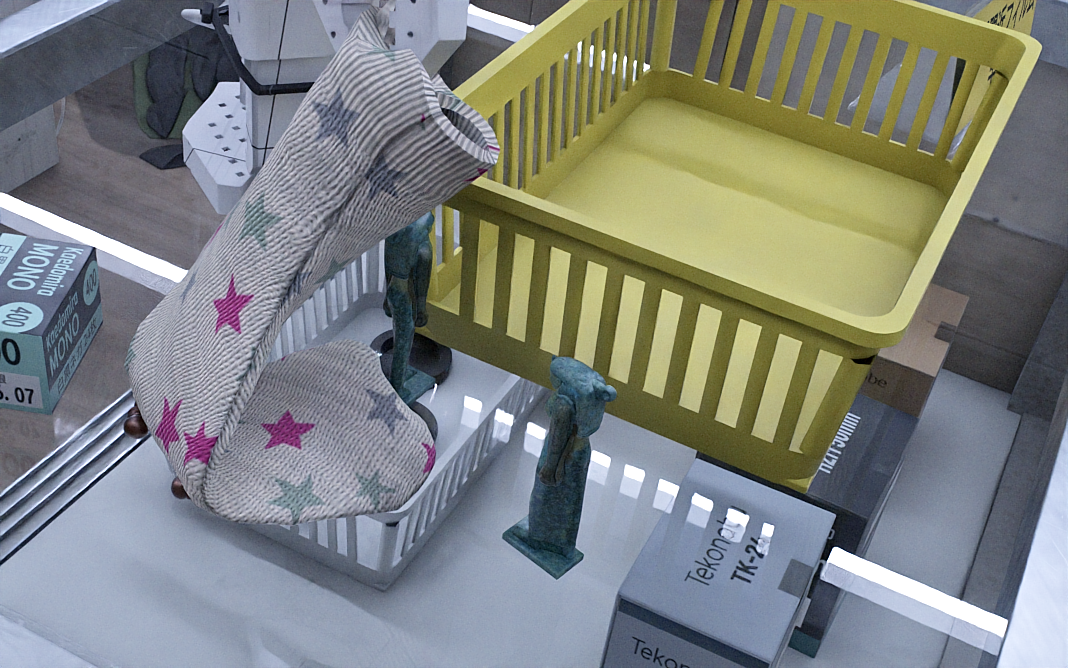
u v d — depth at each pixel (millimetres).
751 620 608
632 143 659
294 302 422
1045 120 939
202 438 414
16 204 2141
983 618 869
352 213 415
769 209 625
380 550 809
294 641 798
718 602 614
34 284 469
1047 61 896
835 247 606
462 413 967
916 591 886
